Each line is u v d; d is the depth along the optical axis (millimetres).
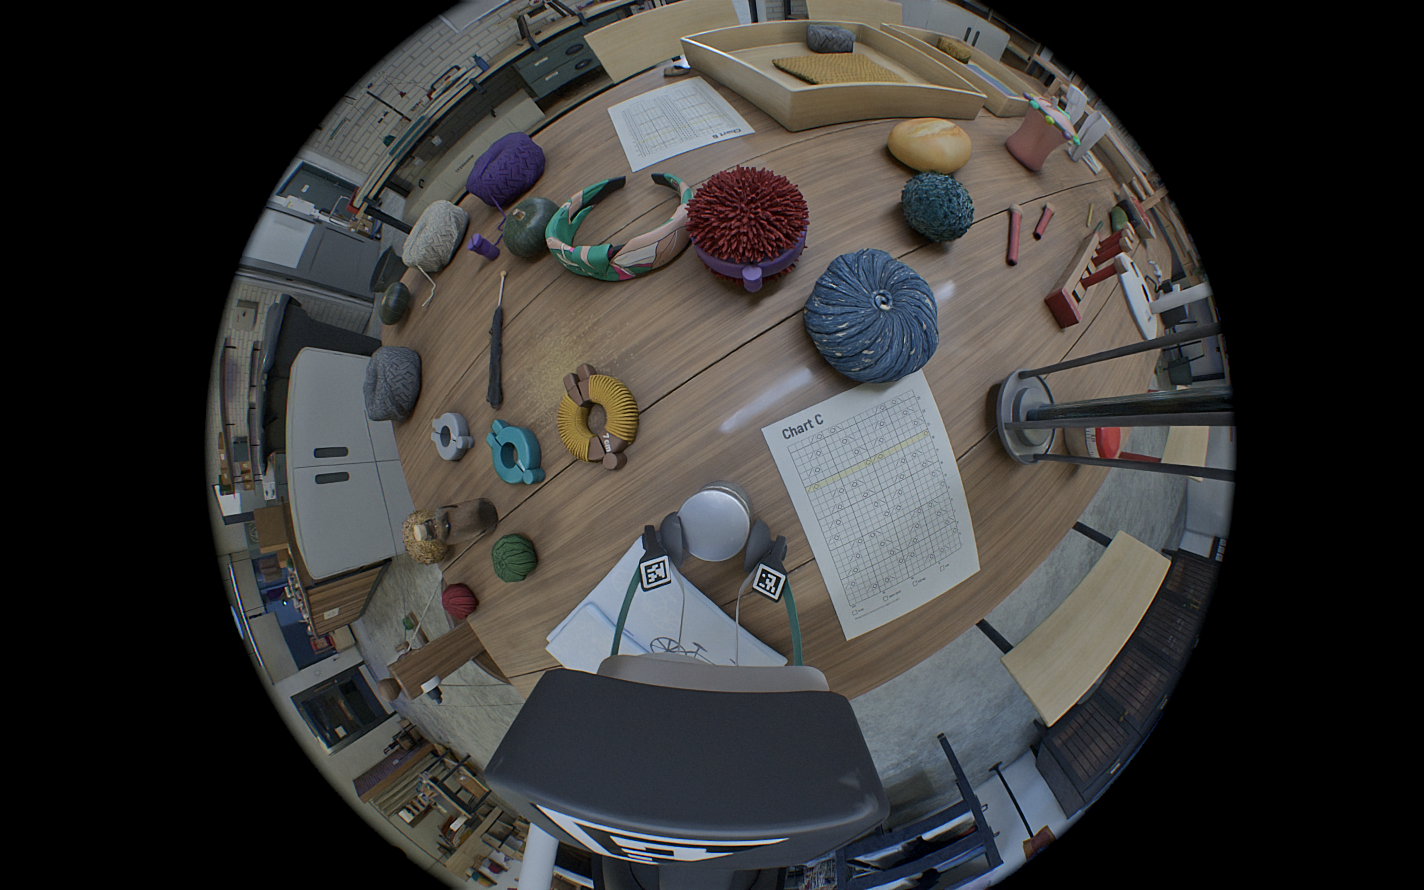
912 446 231
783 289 242
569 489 274
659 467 261
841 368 207
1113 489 722
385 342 332
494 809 1547
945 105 165
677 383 257
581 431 251
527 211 226
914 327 170
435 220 229
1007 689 832
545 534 280
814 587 246
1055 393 203
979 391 220
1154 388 576
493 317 285
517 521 285
